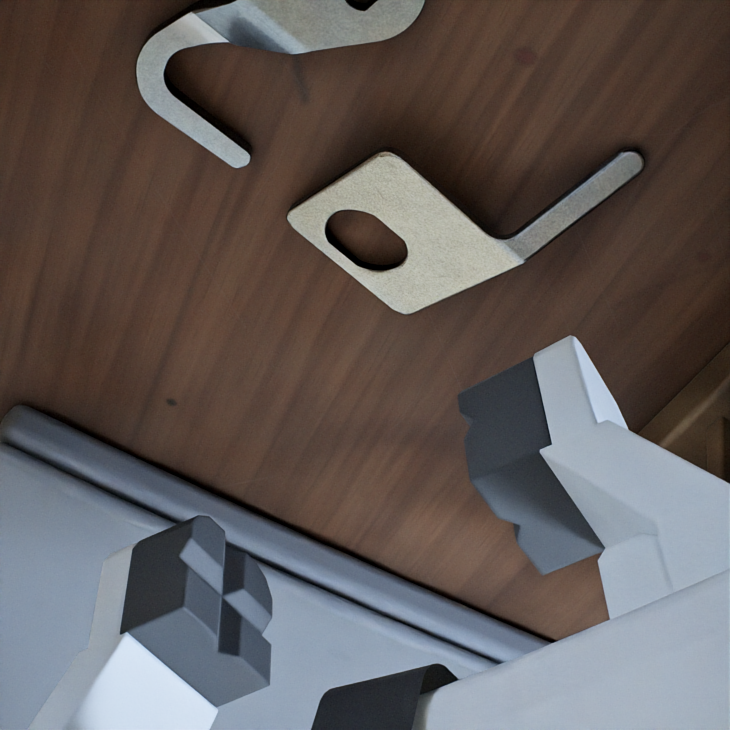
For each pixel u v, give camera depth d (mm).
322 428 294
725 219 227
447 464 295
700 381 253
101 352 289
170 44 216
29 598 339
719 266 235
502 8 204
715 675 77
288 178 241
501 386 127
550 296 250
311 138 232
